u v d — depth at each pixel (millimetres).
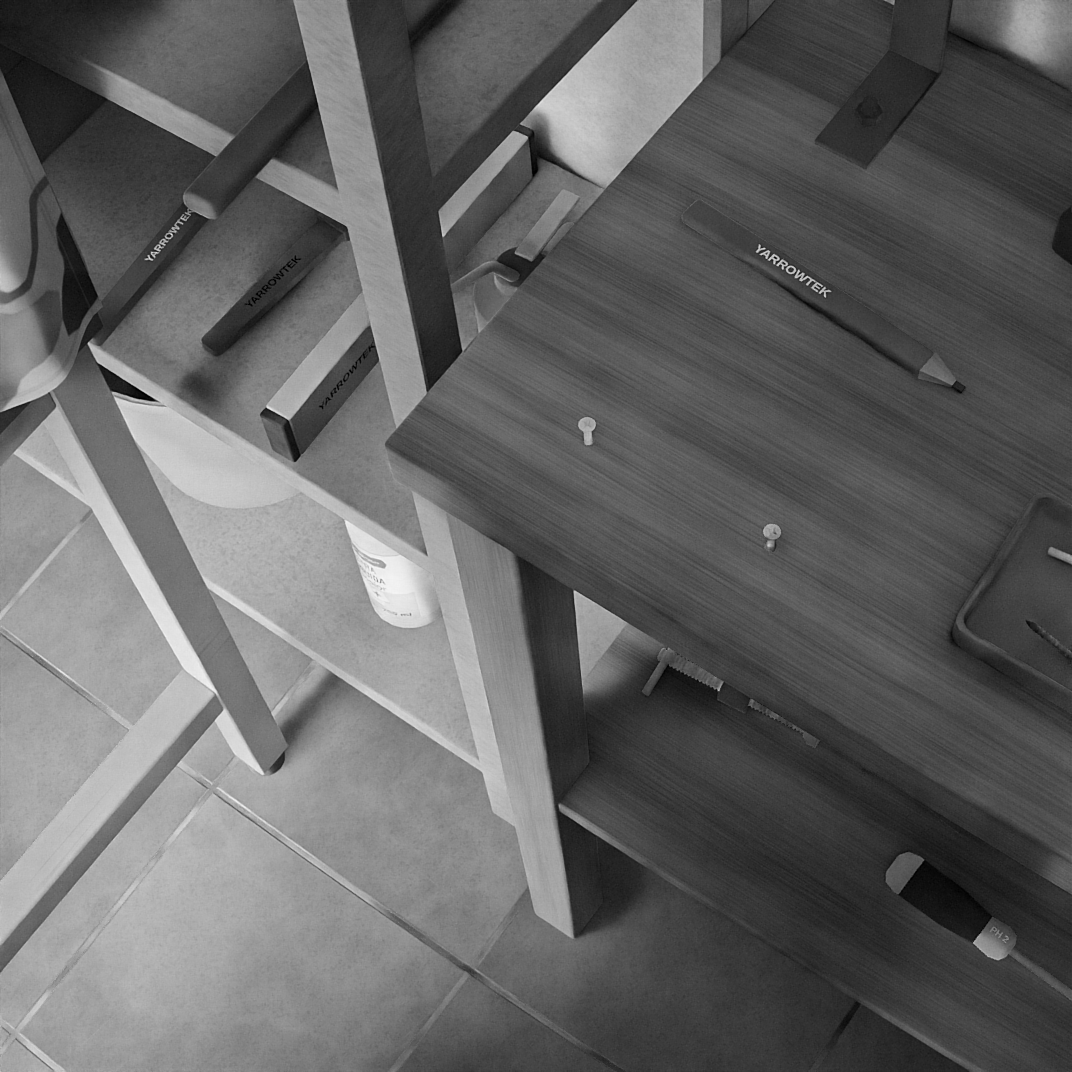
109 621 1724
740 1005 1513
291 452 1196
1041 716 752
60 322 958
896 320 851
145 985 1552
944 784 743
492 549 901
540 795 1224
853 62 930
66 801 1639
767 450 821
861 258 869
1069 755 743
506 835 1600
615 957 1541
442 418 840
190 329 1267
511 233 1287
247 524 1626
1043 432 817
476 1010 1526
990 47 944
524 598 938
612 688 1270
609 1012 1518
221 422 1228
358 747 1648
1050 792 736
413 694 1539
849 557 794
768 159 901
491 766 1483
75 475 1162
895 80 918
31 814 1635
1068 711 748
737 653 776
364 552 1448
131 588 1740
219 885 1593
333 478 1201
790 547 798
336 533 1616
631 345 853
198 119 862
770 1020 1505
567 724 1143
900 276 863
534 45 868
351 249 1290
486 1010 1526
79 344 991
